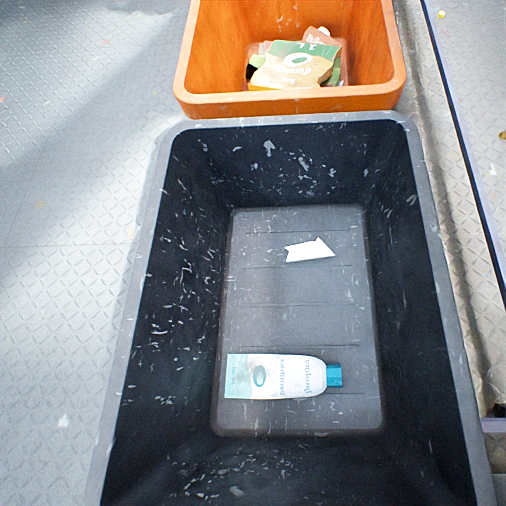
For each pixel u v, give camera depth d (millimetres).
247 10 566
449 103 885
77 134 1092
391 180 343
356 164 376
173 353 291
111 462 209
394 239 331
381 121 315
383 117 313
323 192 430
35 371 774
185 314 317
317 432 344
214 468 275
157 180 298
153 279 269
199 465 281
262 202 453
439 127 1011
